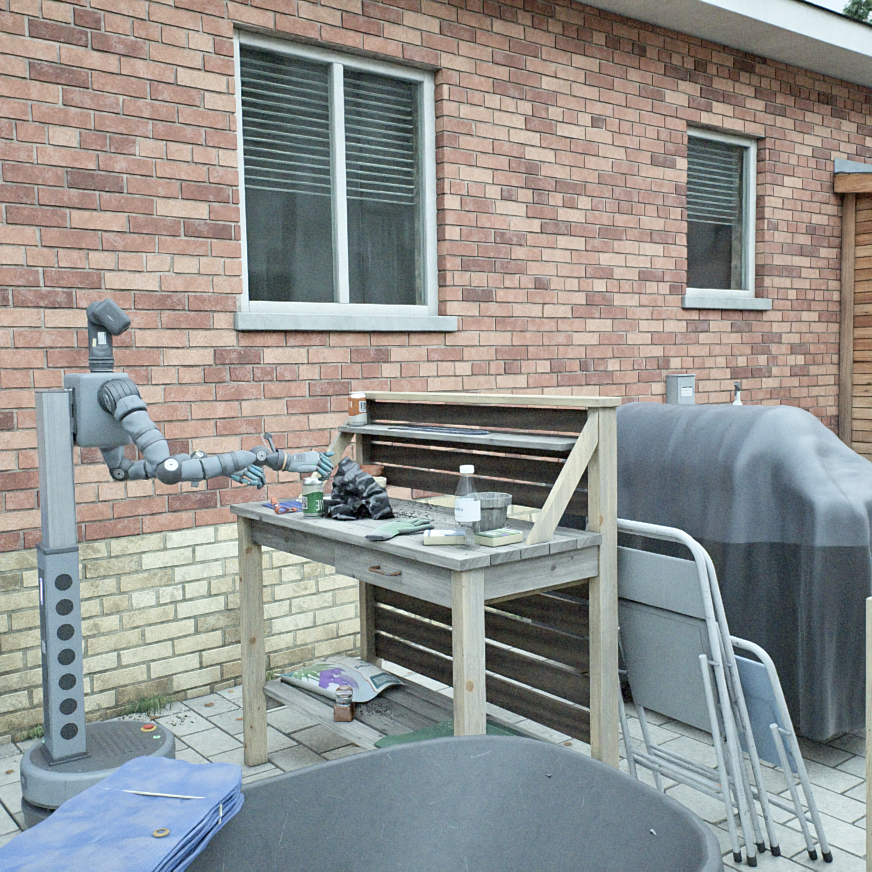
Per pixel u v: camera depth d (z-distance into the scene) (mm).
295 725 3700
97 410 2828
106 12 3717
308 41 4288
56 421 2825
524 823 1660
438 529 2731
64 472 2844
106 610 3811
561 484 2537
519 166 5037
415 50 4598
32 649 3652
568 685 2822
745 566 3322
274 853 1584
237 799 1507
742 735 2764
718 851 1374
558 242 5239
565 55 5202
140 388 3852
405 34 4559
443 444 3225
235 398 4106
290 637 4326
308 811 1634
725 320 6191
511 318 5063
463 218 4824
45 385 3631
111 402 2746
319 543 2928
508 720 3709
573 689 2807
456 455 3173
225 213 4041
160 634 3952
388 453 3484
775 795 3062
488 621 3093
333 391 4403
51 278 3627
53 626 2840
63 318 3659
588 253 5384
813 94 6652
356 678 3231
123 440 2891
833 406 7018
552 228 5205
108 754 2920
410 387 4670
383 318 4518
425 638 3370
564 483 2544
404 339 4637
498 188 4957
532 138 5084
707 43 5929
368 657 3610
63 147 3640
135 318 3827
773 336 6508
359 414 3408
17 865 1272
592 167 5371
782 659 3281
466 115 4806
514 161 5014
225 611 4129
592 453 2637
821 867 2637
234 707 3913
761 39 5946
